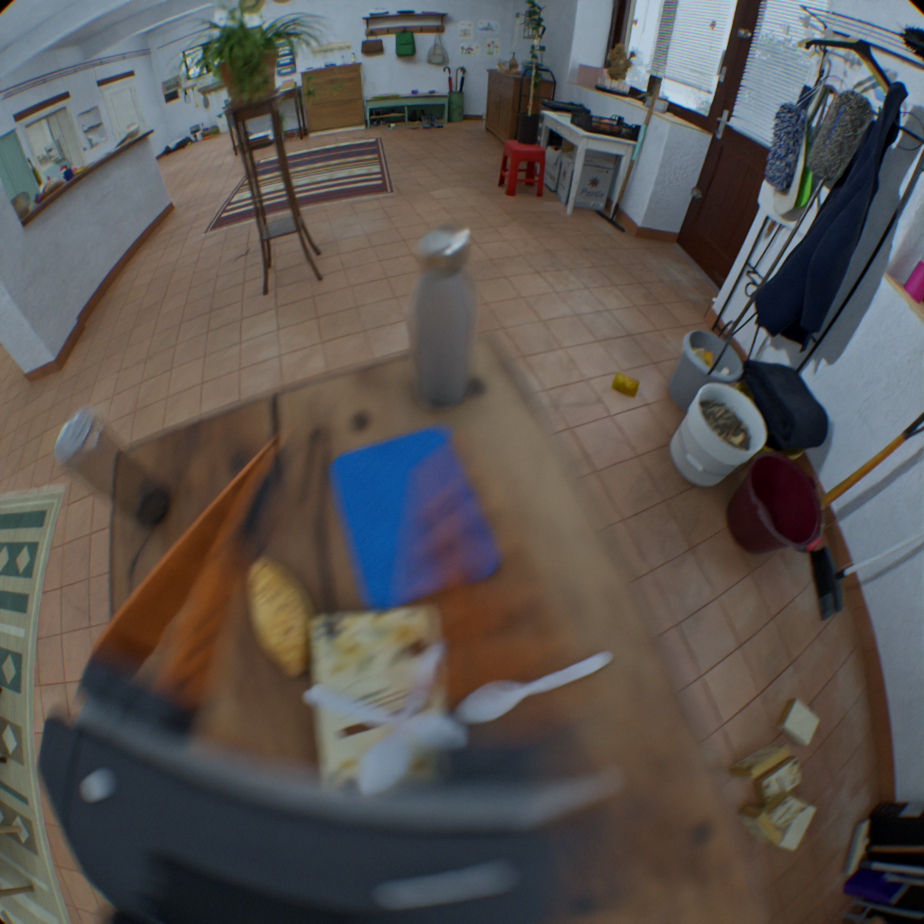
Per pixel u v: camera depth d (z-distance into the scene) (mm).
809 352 1234
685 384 1465
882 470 941
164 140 5044
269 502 117
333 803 52
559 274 2033
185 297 1943
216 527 101
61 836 474
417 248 2132
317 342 1689
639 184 2167
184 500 431
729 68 1197
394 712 297
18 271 1128
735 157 1565
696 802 267
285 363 1621
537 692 70
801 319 1125
